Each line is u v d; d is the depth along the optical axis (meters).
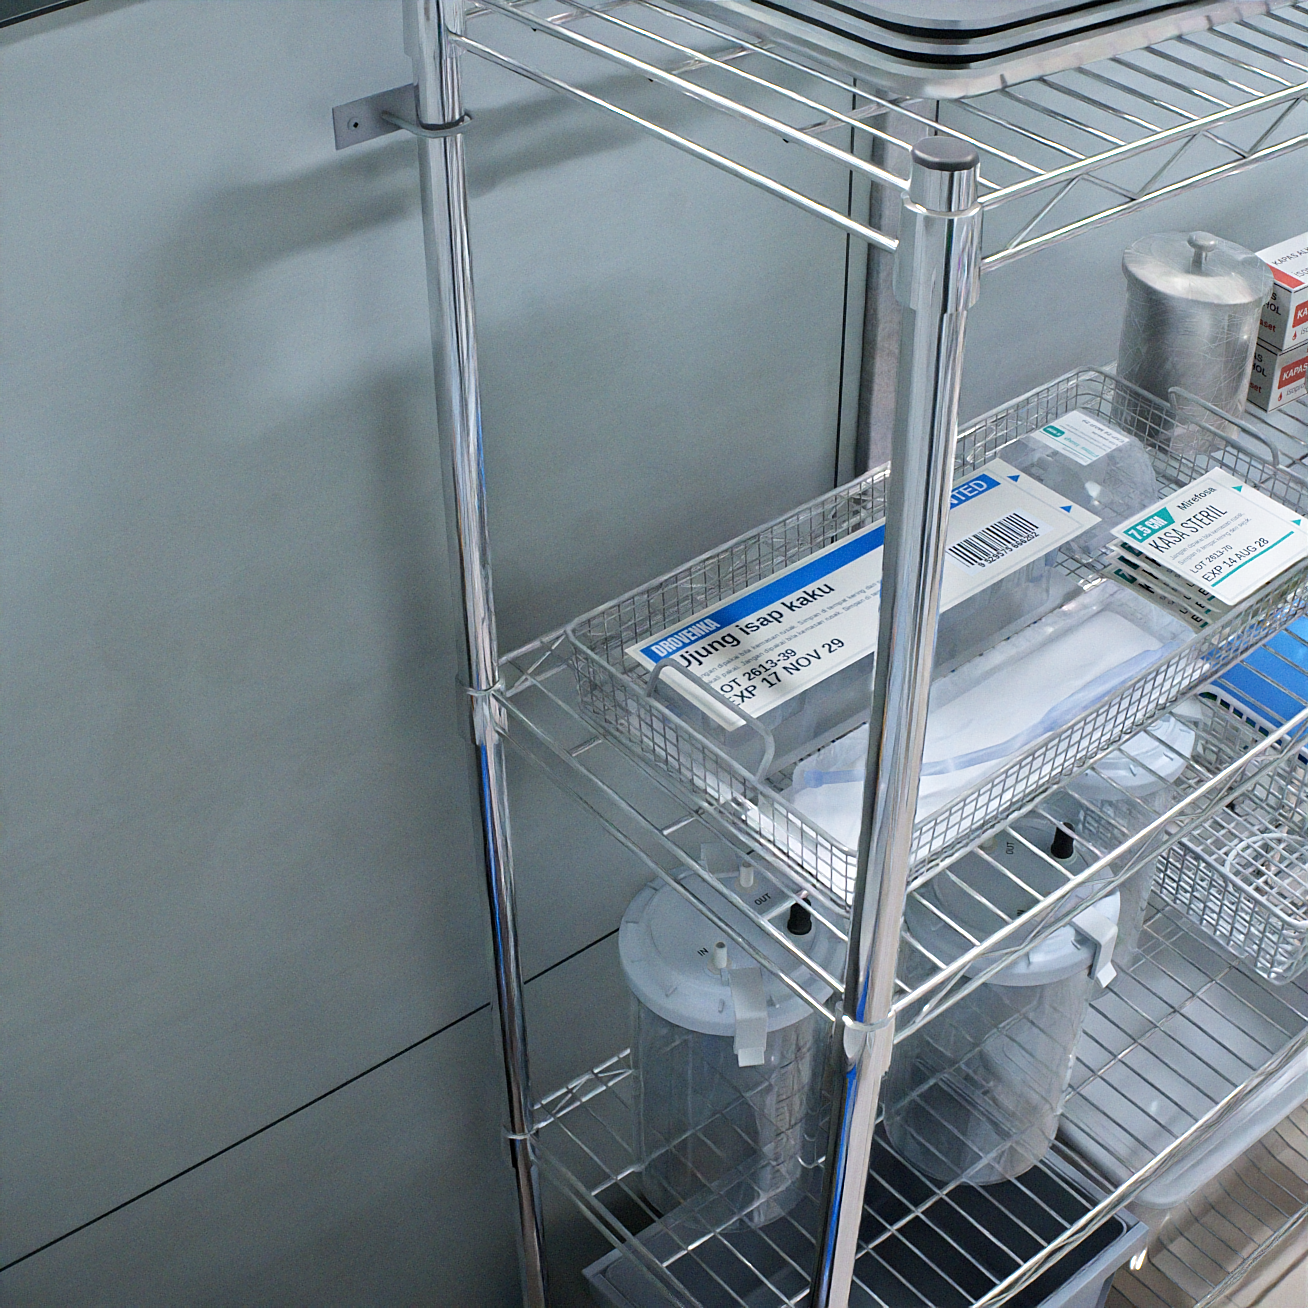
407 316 1.045
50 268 0.885
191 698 1.081
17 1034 1.117
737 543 1.173
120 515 0.986
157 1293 1.332
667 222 1.134
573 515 1.210
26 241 0.869
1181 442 1.300
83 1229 1.244
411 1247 1.514
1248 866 2.296
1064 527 1.172
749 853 1.533
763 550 1.351
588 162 1.071
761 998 1.182
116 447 0.963
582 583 1.247
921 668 0.802
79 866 1.086
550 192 1.065
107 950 1.133
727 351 1.225
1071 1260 1.681
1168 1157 1.408
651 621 1.246
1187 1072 1.782
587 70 1.036
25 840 1.050
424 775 1.241
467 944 1.358
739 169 0.762
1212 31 0.834
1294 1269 2.024
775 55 0.791
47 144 0.849
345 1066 1.339
